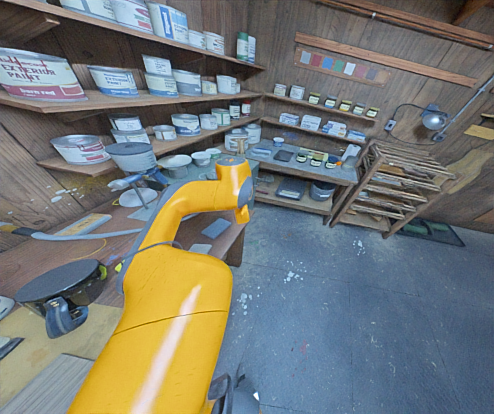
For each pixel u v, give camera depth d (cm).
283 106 144.6
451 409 83.0
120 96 52.9
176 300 17.7
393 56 114.8
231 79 98.2
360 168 161.3
